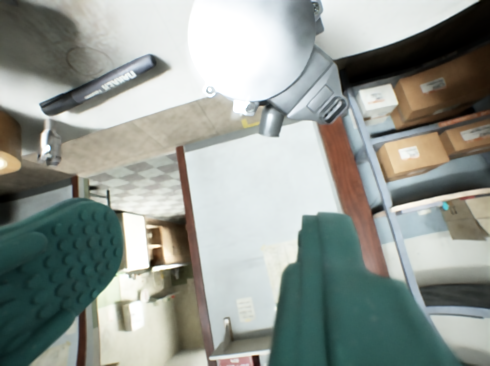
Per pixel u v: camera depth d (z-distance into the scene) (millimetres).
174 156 2214
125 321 3825
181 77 272
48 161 285
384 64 1504
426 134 1367
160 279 5202
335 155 1551
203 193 1932
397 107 1567
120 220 3569
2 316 51
